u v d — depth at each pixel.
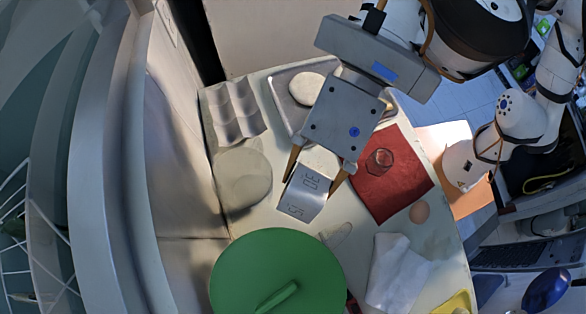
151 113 0.211
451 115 1.525
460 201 0.563
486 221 1.211
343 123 0.240
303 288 0.168
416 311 0.333
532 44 1.347
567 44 0.110
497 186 1.222
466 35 0.107
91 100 0.162
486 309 0.424
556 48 0.145
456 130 0.654
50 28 0.222
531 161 0.907
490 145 0.376
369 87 0.225
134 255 0.143
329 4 0.498
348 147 0.246
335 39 0.129
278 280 0.170
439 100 1.571
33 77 0.277
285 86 0.502
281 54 0.635
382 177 0.432
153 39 0.249
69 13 0.237
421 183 0.428
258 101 0.489
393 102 0.492
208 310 0.180
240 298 0.162
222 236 0.349
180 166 0.265
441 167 0.601
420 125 1.470
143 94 0.198
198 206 0.286
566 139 0.552
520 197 1.074
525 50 1.522
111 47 0.192
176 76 0.347
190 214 0.246
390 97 0.496
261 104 0.486
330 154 0.449
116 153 0.165
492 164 0.419
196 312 0.156
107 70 0.176
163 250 0.153
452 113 1.533
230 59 0.579
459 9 0.097
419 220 0.368
